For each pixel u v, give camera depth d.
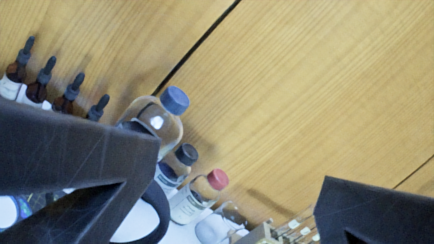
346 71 0.459
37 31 0.434
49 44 0.446
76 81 0.402
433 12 0.395
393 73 0.456
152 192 0.311
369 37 0.428
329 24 0.422
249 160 0.554
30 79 0.479
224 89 0.483
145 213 0.476
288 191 0.592
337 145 0.533
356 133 0.518
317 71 0.462
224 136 0.529
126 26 0.433
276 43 0.442
